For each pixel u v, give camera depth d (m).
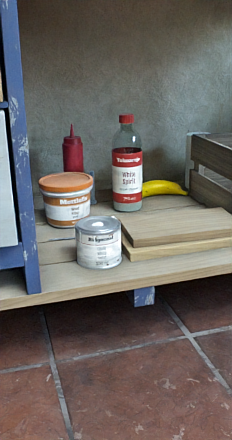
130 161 1.051
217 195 1.043
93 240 0.803
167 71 1.255
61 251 0.902
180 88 1.281
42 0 1.111
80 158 1.143
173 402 0.769
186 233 0.873
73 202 0.987
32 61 1.155
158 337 0.947
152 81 1.254
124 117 1.035
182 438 0.693
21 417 0.746
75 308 1.066
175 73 1.263
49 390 0.807
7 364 0.880
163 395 0.786
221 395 0.779
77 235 0.825
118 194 1.087
